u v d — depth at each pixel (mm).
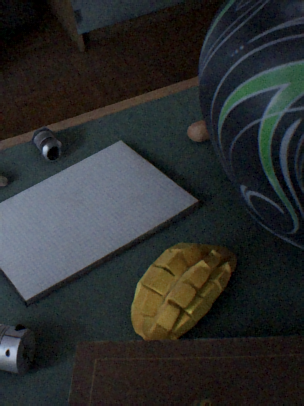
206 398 505
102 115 890
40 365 611
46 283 675
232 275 635
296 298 593
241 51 556
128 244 692
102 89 2351
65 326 639
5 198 807
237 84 563
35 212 761
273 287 610
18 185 820
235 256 652
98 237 707
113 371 547
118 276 671
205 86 616
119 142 822
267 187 591
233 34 568
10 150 879
